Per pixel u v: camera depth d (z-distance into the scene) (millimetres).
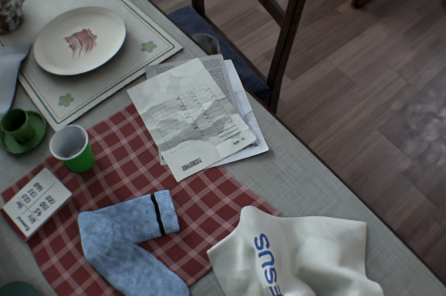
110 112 698
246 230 527
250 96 708
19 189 625
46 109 700
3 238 584
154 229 582
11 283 537
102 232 567
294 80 1657
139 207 600
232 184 625
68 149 643
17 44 785
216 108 695
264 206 605
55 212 603
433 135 1514
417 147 1489
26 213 597
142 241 579
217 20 1841
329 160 1470
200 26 1181
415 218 1347
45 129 672
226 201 611
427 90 1626
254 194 615
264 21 1833
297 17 882
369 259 561
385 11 1870
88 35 779
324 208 602
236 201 611
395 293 534
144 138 669
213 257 562
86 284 550
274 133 670
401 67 1689
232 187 622
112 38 770
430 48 1748
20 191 616
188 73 734
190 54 760
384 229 582
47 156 656
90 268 562
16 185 629
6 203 613
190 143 660
